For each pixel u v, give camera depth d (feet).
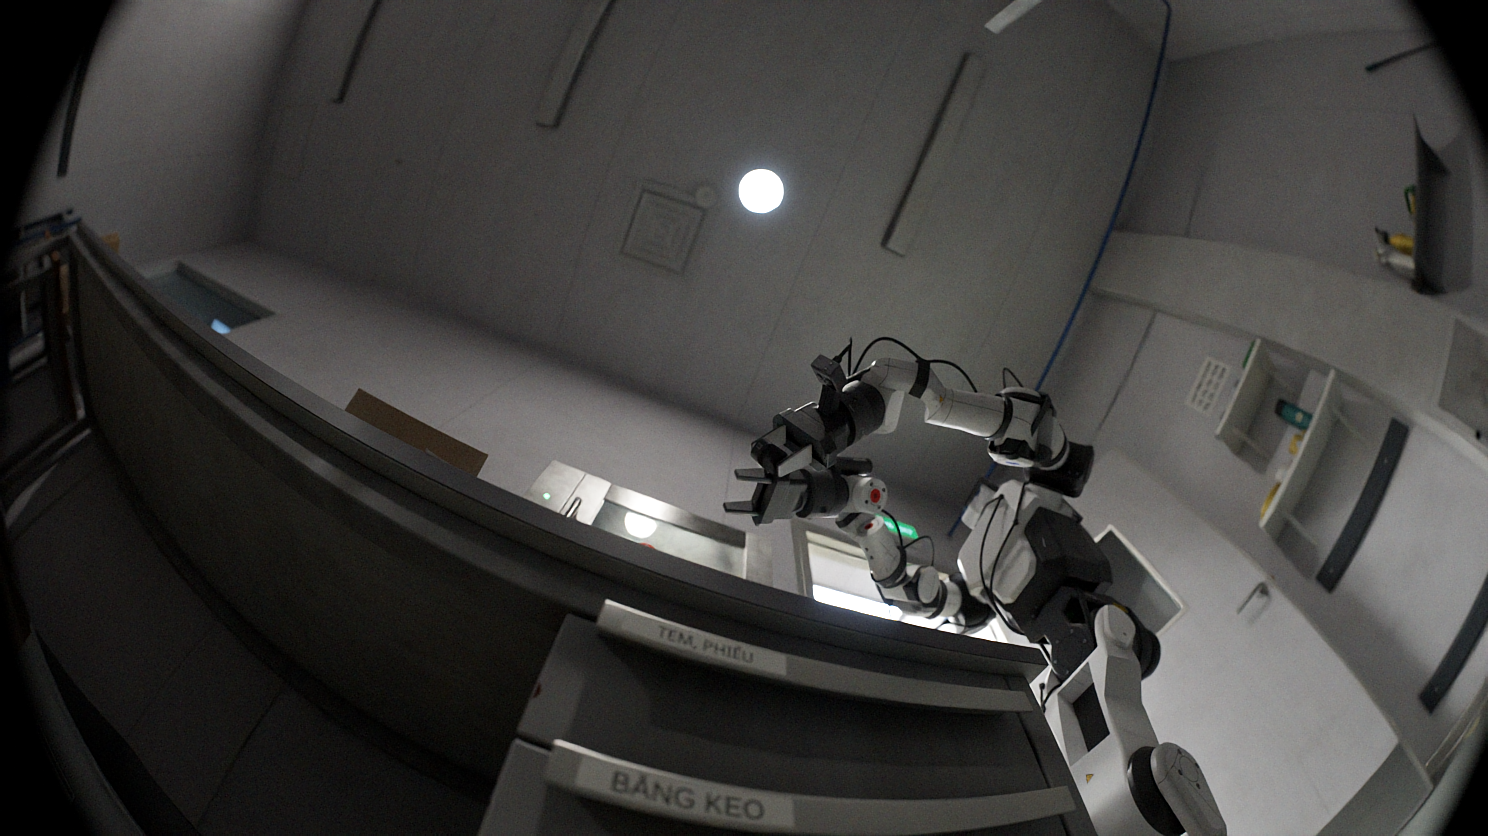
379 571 1.086
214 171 3.671
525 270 7.138
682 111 6.124
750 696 0.911
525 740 0.623
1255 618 2.453
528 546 1.017
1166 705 2.849
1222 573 3.092
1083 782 1.244
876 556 2.782
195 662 0.973
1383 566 1.189
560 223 6.831
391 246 6.690
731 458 7.083
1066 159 6.214
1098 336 7.008
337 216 6.219
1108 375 6.557
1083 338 7.429
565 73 5.471
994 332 7.678
